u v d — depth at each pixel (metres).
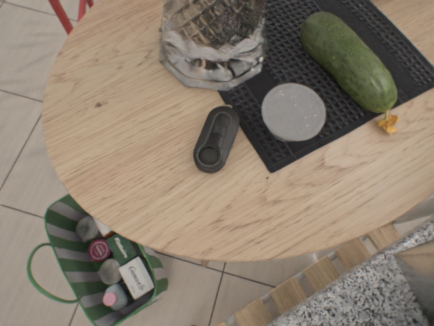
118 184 0.321
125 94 0.359
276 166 0.332
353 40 0.332
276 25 0.400
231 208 0.317
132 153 0.334
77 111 0.349
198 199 0.319
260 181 0.328
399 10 0.421
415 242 0.292
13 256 1.003
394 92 0.327
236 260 0.300
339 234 0.312
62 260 0.787
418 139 0.353
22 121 1.171
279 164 0.333
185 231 0.307
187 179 0.326
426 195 0.330
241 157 0.337
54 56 1.280
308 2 0.416
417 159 0.344
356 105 0.362
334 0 0.419
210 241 0.305
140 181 0.323
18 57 1.271
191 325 0.949
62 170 0.324
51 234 0.810
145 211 0.312
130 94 0.359
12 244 1.015
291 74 0.374
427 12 0.421
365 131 0.354
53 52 1.286
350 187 0.330
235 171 0.331
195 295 0.984
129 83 0.364
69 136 0.338
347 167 0.338
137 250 0.927
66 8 1.371
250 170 0.332
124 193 0.318
